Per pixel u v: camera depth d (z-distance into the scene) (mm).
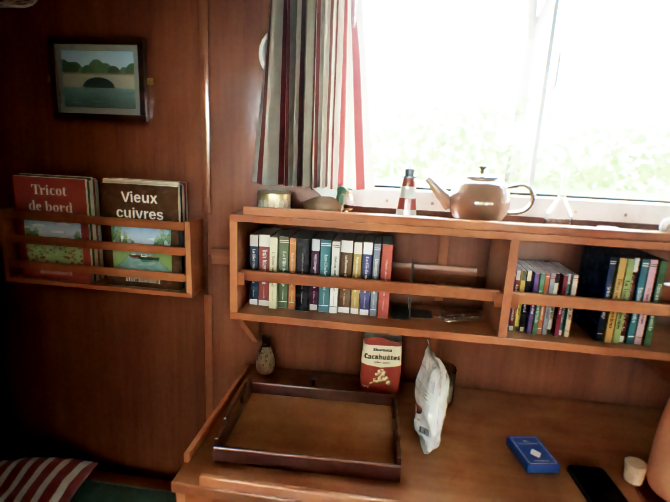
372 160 1075
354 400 1083
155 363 1310
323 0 1001
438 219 936
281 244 1054
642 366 1117
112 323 1301
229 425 930
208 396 1304
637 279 940
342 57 1043
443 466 883
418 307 1138
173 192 1126
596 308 939
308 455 846
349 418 1018
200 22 1084
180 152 1164
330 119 1081
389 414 1041
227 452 857
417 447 937
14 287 1321
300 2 984
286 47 1056
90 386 1359
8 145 1227
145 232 1159
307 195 1142
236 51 1091
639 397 1134
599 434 1011
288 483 819
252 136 1130
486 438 978
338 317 1044
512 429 1015
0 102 1204
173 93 1134
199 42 1095
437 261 1130
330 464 839
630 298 950
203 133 1141
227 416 913
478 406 1103
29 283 1311
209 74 1112
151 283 1188
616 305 933
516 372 1165
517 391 1175
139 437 1373
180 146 1161
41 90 1181
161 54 1118
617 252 977
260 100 1108
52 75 1152
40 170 1230
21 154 1228
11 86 1190
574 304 944
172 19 1096
